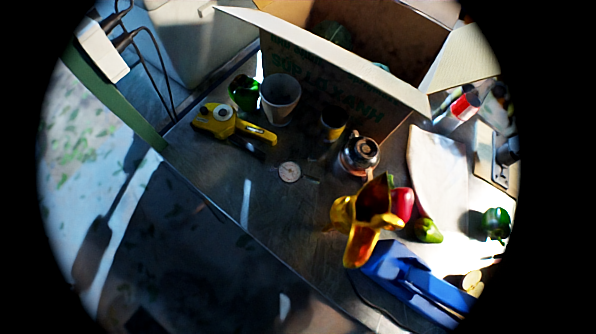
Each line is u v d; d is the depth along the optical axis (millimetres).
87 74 287
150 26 425
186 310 1091
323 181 525
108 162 1407
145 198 1320
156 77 645
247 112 597
